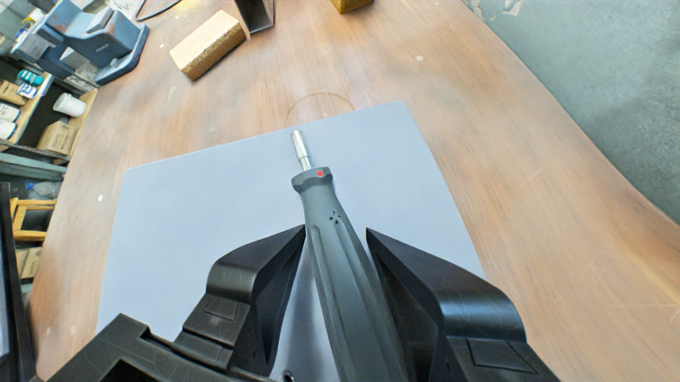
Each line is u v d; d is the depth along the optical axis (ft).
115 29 1.054
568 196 0.320
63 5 0.973
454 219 0.375
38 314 0.624
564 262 0.286
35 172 5.231
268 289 0.289
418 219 0.398
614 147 0.308
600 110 0.318
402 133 0.484
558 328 0.257
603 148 0.324
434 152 0.446
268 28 0.862
